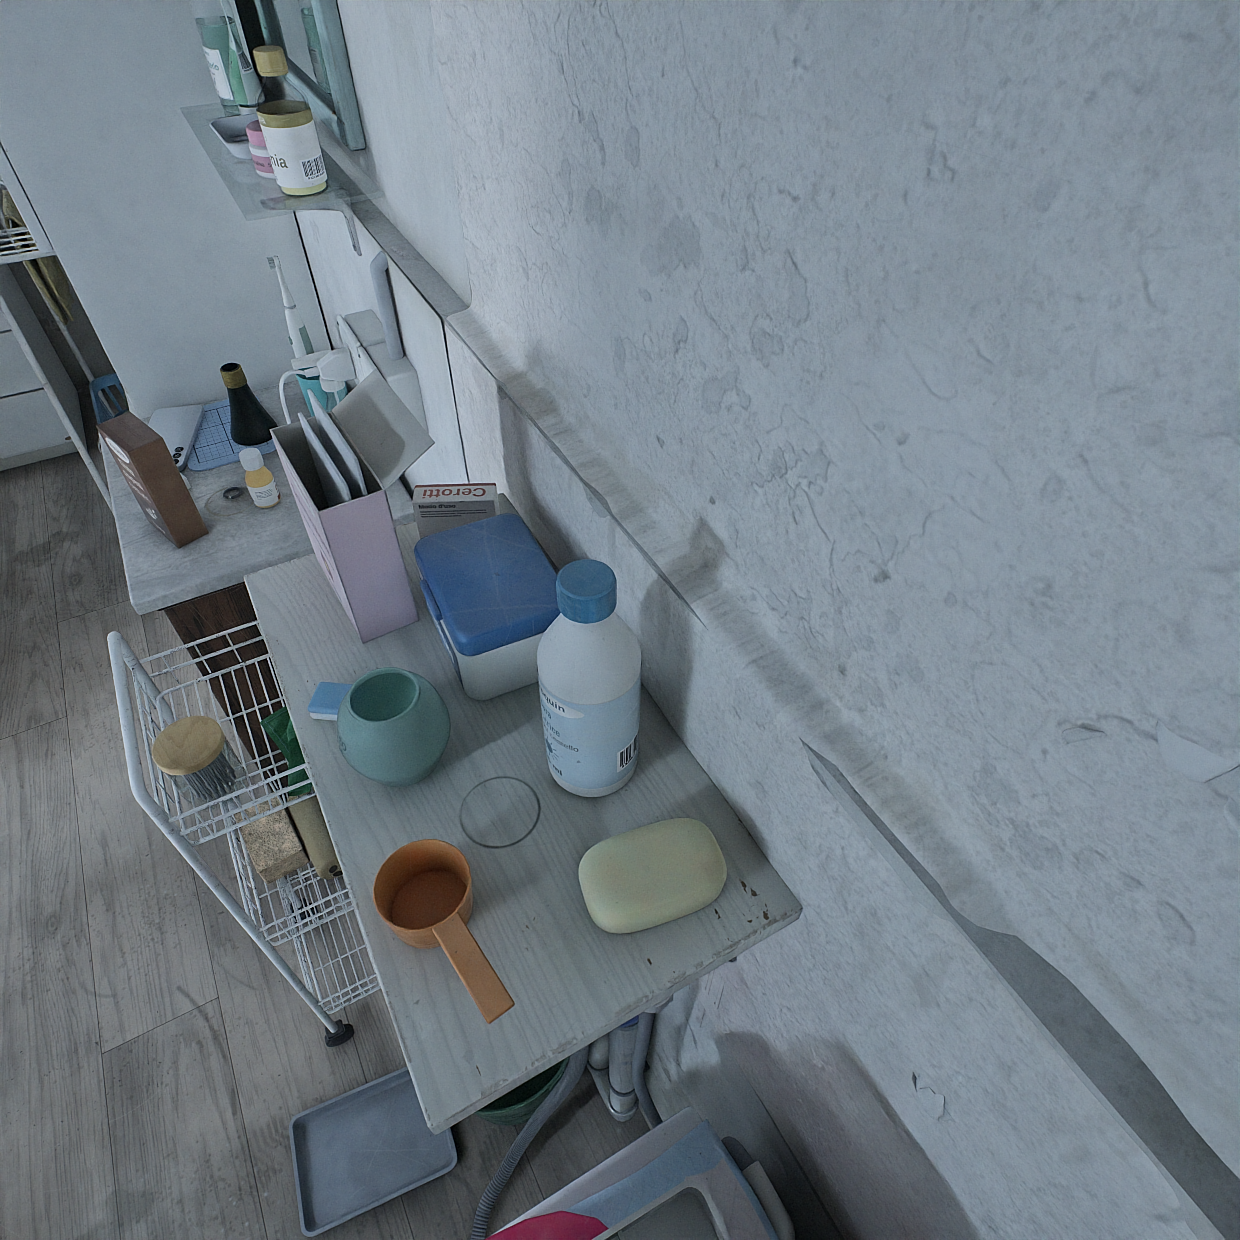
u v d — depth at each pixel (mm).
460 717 564
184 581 1027
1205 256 196
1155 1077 304
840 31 267
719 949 455
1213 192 190
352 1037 1450
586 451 576
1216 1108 289
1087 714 278
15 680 2007
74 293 2753
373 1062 1423
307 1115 1351
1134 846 281
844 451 343
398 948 454
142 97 1046
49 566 2292
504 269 620
